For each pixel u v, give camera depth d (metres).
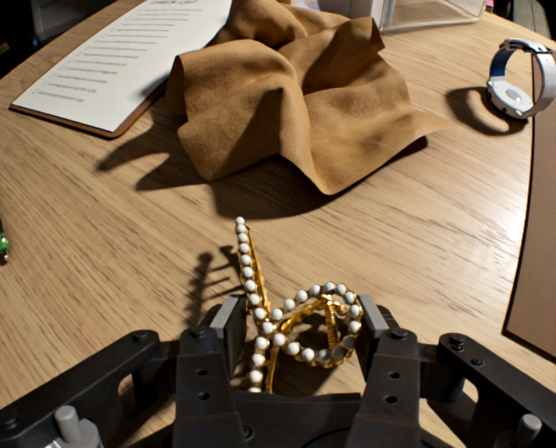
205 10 0.346
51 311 0.158
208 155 0.186
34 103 0.275
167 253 0.175
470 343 0.082
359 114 0.218
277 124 0.167
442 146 0.205
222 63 0.182
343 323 0.149
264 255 0.171
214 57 0.175
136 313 0.157
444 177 0.191
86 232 0.186
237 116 0.178
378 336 0.100
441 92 0.238
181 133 0.177
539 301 0.140
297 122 0.166
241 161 0.193
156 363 0.088
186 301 0.159
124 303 0.160
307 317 0.152
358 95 0.214
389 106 0.219
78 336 0.151
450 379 0.081
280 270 0.166
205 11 0.344
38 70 0.330
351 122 0.217
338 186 0.178
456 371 0.080
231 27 0.197
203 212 0.187
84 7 0.692
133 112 0.242
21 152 0.239
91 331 0.152
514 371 0.064
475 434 0.064
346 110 0.218
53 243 0.183
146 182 0.203
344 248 0.170
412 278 0.158
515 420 0.052
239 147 0.188
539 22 0.638
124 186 0.203
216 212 0.187
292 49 0.220
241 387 0.136
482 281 0.153
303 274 0.164
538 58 0.172
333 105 0.218
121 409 0.073
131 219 0.189
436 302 0.150
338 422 0.057
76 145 0.233
